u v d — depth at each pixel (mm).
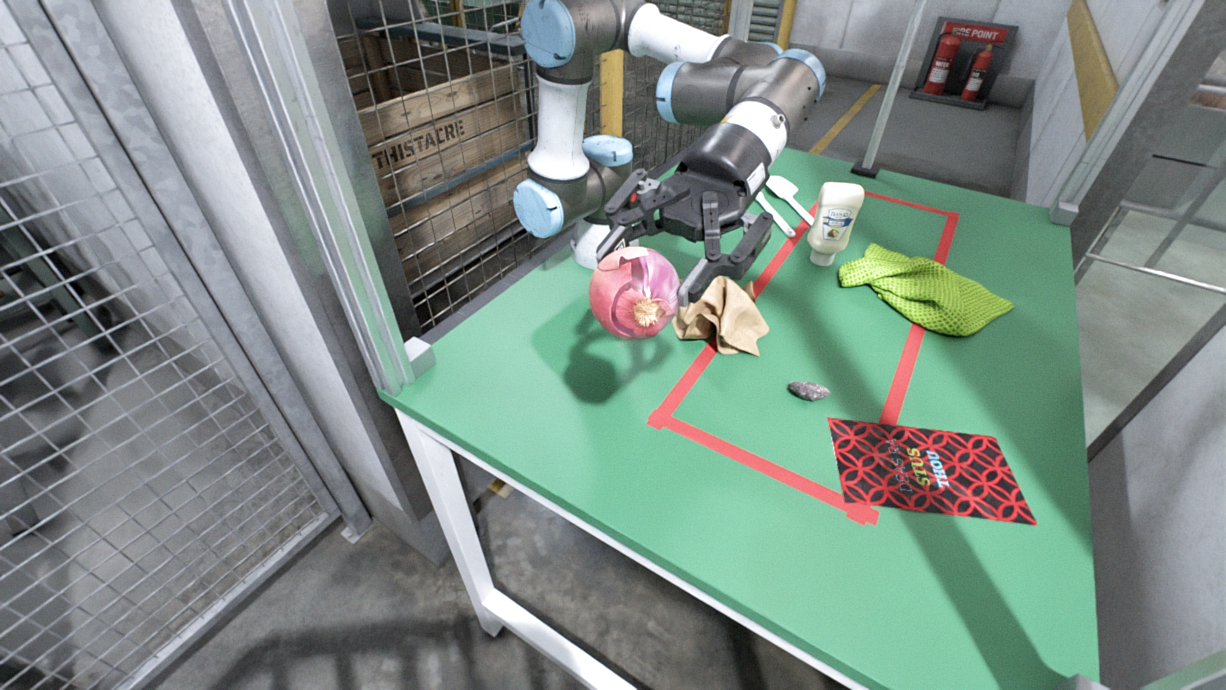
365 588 1390
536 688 1222
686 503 596
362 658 1263
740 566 541
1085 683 429
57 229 1880
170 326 1672
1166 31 894
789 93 486
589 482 615
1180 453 732
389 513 1396
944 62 4483
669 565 551
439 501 896
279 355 1084
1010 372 763
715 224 428
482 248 2566
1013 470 633
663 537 564
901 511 590
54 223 1847
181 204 839
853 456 646
